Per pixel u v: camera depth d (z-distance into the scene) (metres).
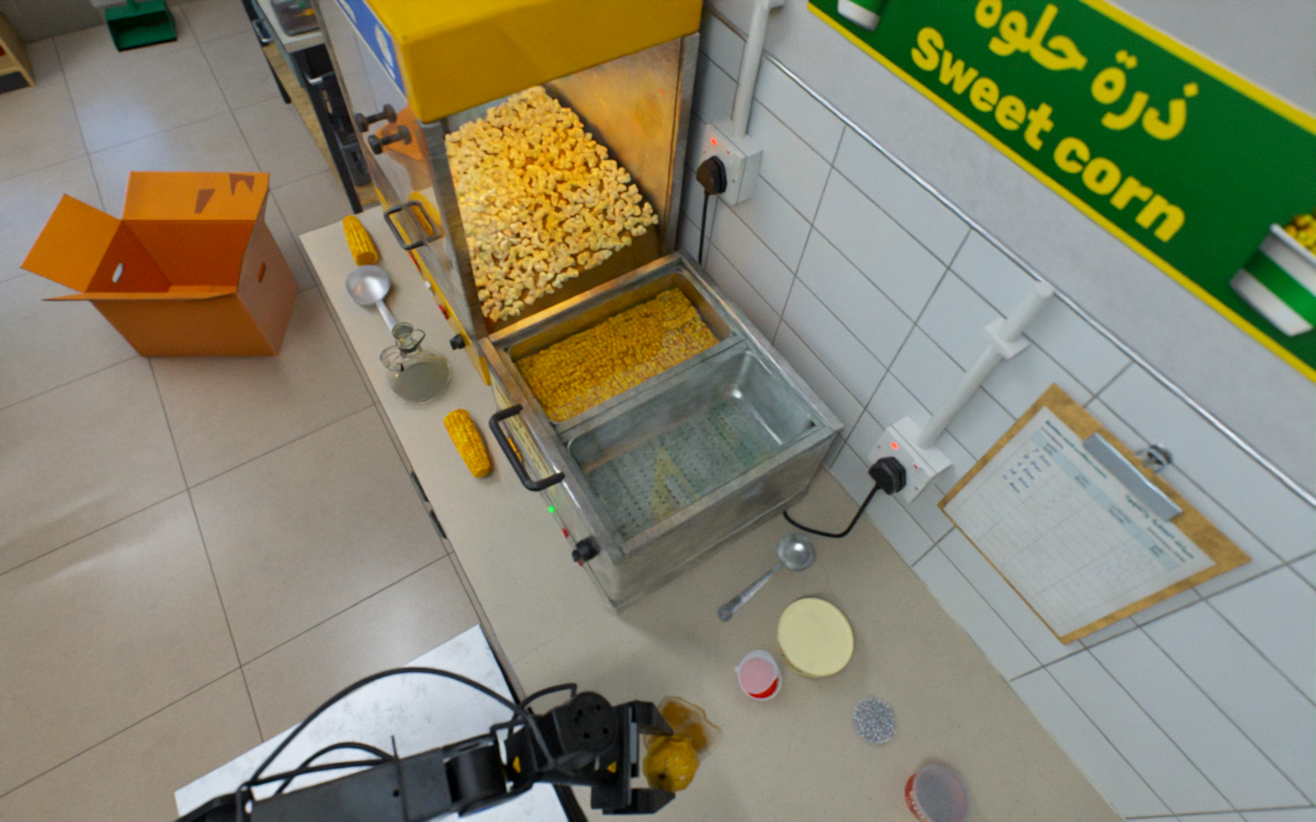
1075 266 0.665
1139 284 0.621
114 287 2.267
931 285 0.825
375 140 1.036
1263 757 0.710
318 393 2.338
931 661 1.040
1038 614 0.890
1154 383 0.641
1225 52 0.498
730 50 0.958
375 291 1.405
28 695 1.816
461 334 1.255
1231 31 0.491
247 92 3.222
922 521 1.038
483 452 1.173
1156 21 0.526
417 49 0.743
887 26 0.728
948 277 0.797
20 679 1.837
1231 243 0.543
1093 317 0.668
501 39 0.786
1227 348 0.581
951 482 0.944
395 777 0.663
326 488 2.151
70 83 3.232
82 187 2.856
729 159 0.993
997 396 0.810
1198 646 0.720
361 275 1.399
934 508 1.000
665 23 0.891
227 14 3.571
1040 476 0.789
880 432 1.034
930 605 1.085
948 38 0.675
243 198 2.320
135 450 2.209
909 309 0.873
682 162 1.105
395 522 2.095
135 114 3.119
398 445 2.237
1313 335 0.522
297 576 2.000
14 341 2.430
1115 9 0.543
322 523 2.089
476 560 1.110
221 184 2.319
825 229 0.946
